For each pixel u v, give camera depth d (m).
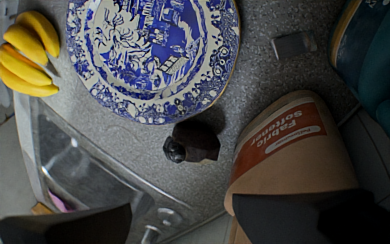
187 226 0.486
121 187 0.746
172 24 0.236
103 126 0.371
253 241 0.094
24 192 1.440
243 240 0.135
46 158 0.588
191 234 0.492
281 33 0.216
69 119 0.392
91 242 0.068
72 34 0.258
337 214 0.050
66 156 0.688
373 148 0.179
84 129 0.394
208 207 0.422
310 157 0.147
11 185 1.379
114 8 0.239
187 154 0.263
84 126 0.388
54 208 0.820
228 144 0.319
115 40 0.265
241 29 0.226
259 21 0.216
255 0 0.203
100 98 0.307
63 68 0.324
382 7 0.096
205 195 0.401
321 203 0.054
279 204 0.072
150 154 0.376
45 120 0.473
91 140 0.406
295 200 0.067
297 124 0.188
